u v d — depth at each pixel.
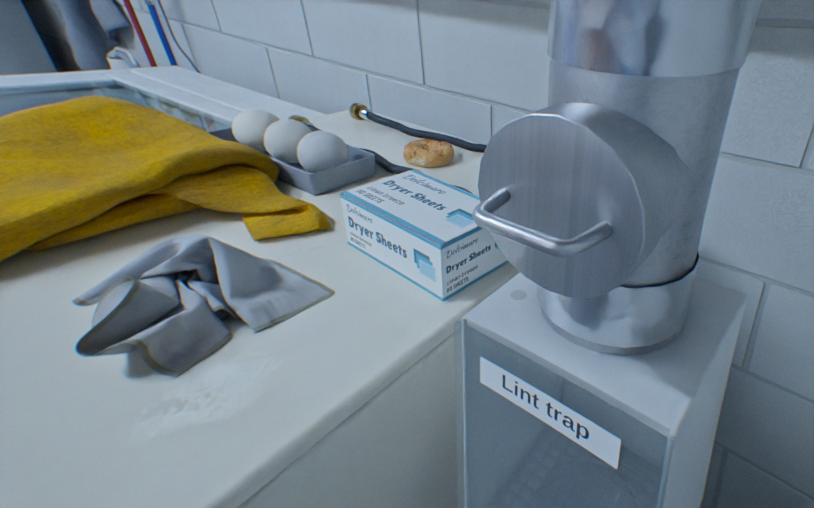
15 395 0.430
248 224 0.649
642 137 0.238
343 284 0.551
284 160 0.813
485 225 0.229
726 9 0.228
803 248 0.825
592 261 0.242
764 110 0.784
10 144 0.698
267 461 0.373
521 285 0.373
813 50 0.727
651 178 0.225
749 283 0.897
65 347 0.472
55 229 0.577
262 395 0.421
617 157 0.214
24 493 0.364
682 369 0.305
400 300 0.528
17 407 0.421
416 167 0.854
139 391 0.428
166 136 0.783
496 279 0.567
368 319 0.501
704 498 1.138
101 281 0.553
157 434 0.394
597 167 0.221
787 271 0.853
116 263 0.581
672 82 0.238
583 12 0.237
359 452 0.444
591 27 0.236
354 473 0.447
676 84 0.238
